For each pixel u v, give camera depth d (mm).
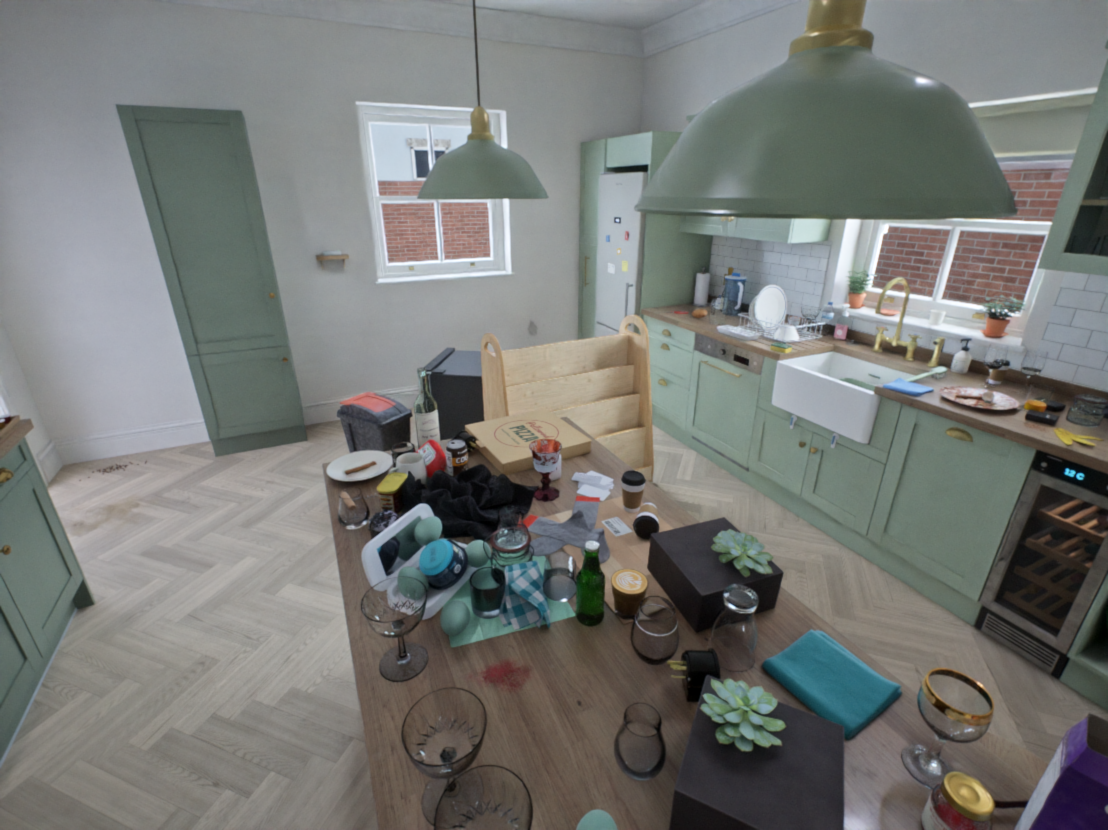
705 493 3275
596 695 938
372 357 4298
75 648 2176
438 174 1127
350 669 2078
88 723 1869
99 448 3689
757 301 3227
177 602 2418
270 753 1769
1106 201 1868
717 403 3437
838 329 3111
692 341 3545
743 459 3296
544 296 4769
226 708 1923
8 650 1779
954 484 2207
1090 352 2192
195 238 3220
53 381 3465
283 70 3421
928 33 2531
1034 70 2208
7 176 3049
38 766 1730
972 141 363
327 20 3424
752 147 377
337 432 4109
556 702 925
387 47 3618
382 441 3228
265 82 3403
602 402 3073
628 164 3891
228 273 3355
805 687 932
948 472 2220
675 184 420
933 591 2405
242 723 1868
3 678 1729
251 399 3668
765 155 370
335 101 3597
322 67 3503
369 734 871
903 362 2734
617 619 1104
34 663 1891
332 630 2262
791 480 2982
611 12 3766
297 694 1975
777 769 719
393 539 1181
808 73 384
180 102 3260
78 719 1884
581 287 4808
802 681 947
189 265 3254
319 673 2061
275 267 3784
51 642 2139
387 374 4399
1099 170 1975
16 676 1789
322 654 2145
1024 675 2047
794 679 947
